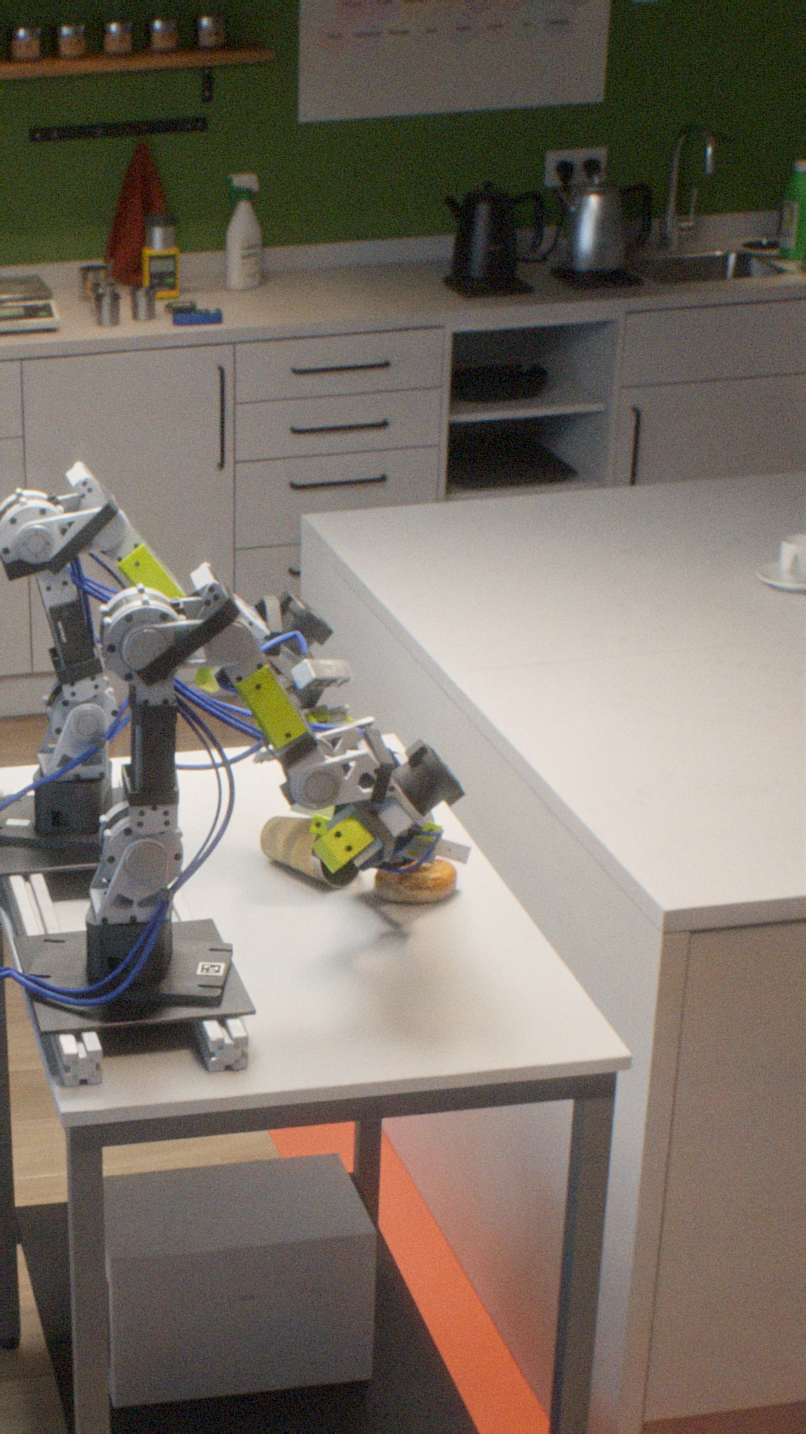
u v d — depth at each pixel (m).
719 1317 3.153
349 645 4.095
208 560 5.876
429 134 6.091
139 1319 3.114
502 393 5.920
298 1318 3.144
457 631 3.742
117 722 2.915
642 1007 2.962
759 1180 3.064
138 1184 3.223
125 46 5.752
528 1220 3.478
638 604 3.817
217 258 6.132
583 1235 2.649
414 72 6.011
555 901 3.228
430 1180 3.950
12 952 2.819
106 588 2.949
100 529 2.792
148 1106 2.495
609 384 5.852
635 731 3.353
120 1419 3.152
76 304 5.935
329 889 2.925
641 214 6.261
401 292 5.899
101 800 2.947
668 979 2.904
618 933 3.015
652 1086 2.970
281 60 5.959
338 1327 3.159
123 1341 3.126
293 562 5.910
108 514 2.785
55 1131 4.253
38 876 2.895
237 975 2.634
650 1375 3.180
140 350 5.637
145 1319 3.115
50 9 5.828
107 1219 3.152
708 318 5.789
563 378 6.114
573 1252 2.658
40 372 5.612
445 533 4.184
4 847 2.959
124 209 6.049
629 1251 3.092
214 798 3.184
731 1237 3.098
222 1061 2.538
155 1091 2.515
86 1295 2.603
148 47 5.782
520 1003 2.650
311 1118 2.538
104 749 2.921
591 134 6.150
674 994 2.915
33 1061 4.478
